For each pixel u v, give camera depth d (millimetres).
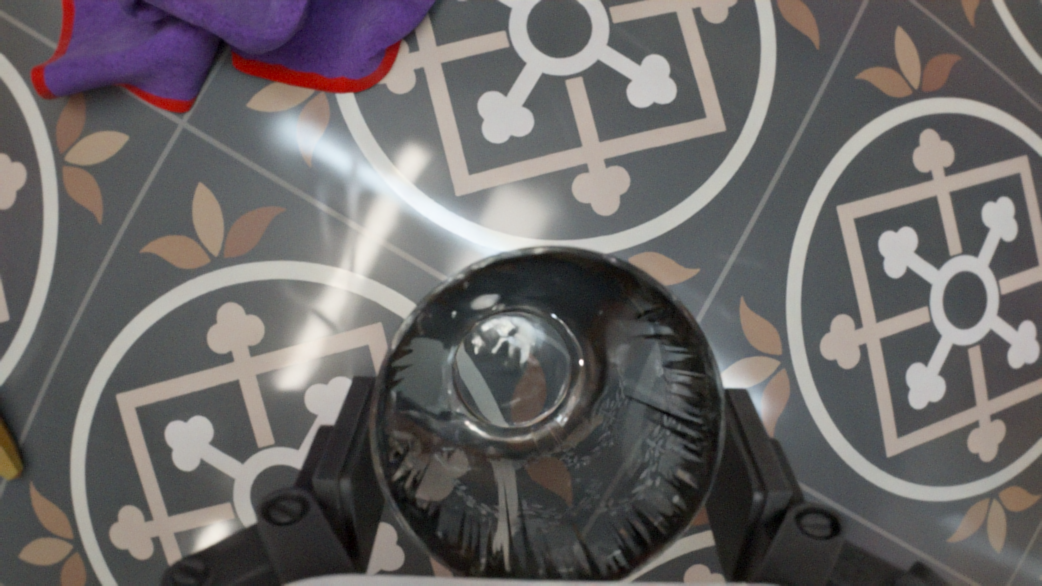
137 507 271
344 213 277
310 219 276
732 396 161
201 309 272
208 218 272
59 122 265
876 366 300
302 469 146
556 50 284
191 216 271
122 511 270
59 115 265
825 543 123
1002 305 306
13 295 264
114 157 268
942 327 303
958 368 304
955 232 303
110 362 269
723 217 292
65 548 267
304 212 276
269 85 274
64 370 267
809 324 296
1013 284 307
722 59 291
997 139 305
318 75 273
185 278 272
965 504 306
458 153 281
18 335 265
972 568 307
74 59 238
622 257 288
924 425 303
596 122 286
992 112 304
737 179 292
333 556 118
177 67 250
